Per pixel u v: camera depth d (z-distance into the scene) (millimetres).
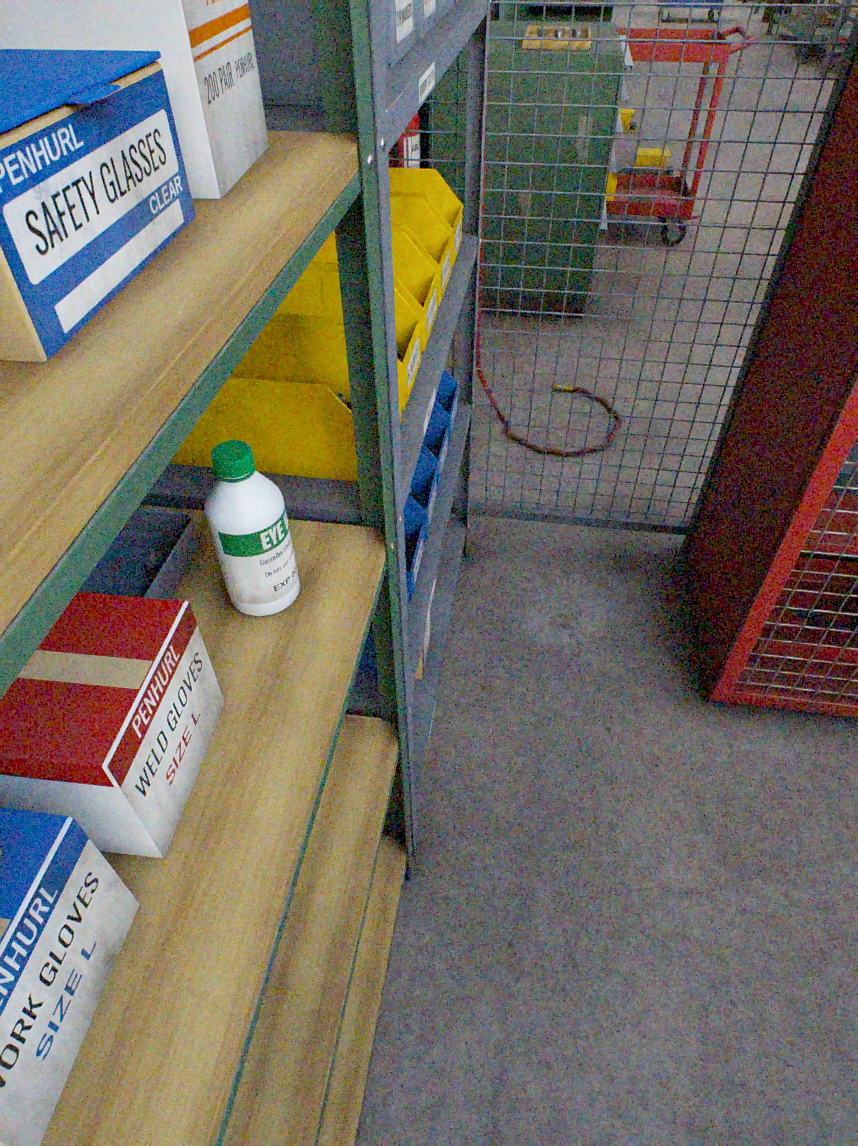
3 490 217
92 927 439
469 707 1671
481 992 1244
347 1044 1088
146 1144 404
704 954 1285
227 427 821
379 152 544
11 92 273
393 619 845
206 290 322
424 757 1442
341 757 1012
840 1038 1191
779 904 1347
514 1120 1116
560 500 2222
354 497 825
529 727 1631
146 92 329
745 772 1545
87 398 256
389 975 1265
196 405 295
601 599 1917
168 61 367
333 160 468
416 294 1155
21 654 204
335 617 691
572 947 1295
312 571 737
